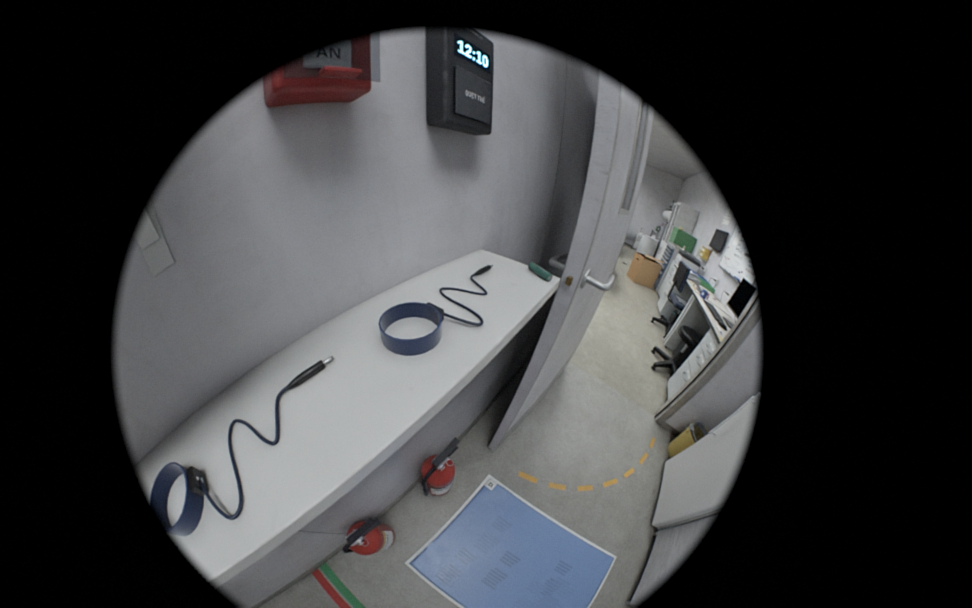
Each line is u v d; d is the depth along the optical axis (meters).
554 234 0.763
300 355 0.212
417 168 0.226
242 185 0.108
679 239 2.308
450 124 0.183
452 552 0.768
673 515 0.537
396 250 0.280
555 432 1.204
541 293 0.300
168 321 0.105
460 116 0.178
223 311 0.149
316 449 0.143
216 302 0.140
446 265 0.360
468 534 0.830
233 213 0.116
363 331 0.238
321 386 0.185
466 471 1.071
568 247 1.074
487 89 0.164
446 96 0.149
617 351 1.699
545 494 0.945
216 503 0.095
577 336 1.017
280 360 0.206
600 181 0.265
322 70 0.058
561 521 0.827
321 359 0.208
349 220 0.208
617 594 0.451
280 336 0.213
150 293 0.082
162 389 0.113
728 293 1.069
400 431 0.157
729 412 0.631
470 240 0.388
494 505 0.929
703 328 1.283
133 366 0.081
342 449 0.145
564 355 0.981
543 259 0.791
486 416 1.309
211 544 0.071
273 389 0.179
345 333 0.236
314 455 0.139
